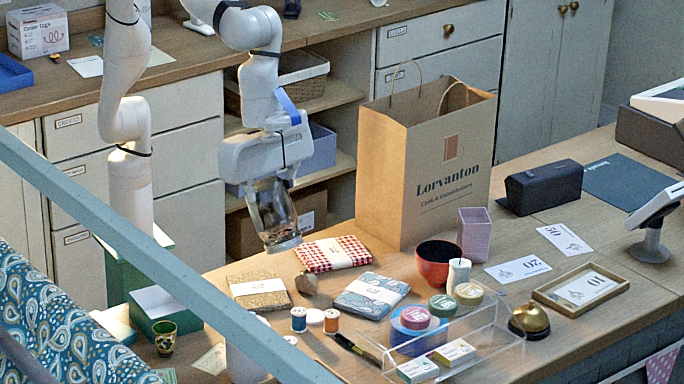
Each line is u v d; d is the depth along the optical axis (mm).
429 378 2428
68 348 1630
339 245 2915
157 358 2545
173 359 2544
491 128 2987
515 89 4848
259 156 2357
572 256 2937
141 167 2807
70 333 1632
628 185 3244
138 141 2803
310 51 4390
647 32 5384
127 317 2667
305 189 4497
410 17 4334
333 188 4708
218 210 4135
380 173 2912
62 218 3764
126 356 1575
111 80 2652
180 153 3949
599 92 5181
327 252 2887
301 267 2859
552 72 4943
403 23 4340
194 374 2503
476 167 3006
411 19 4357
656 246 2937
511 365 2561
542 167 3125
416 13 4344
